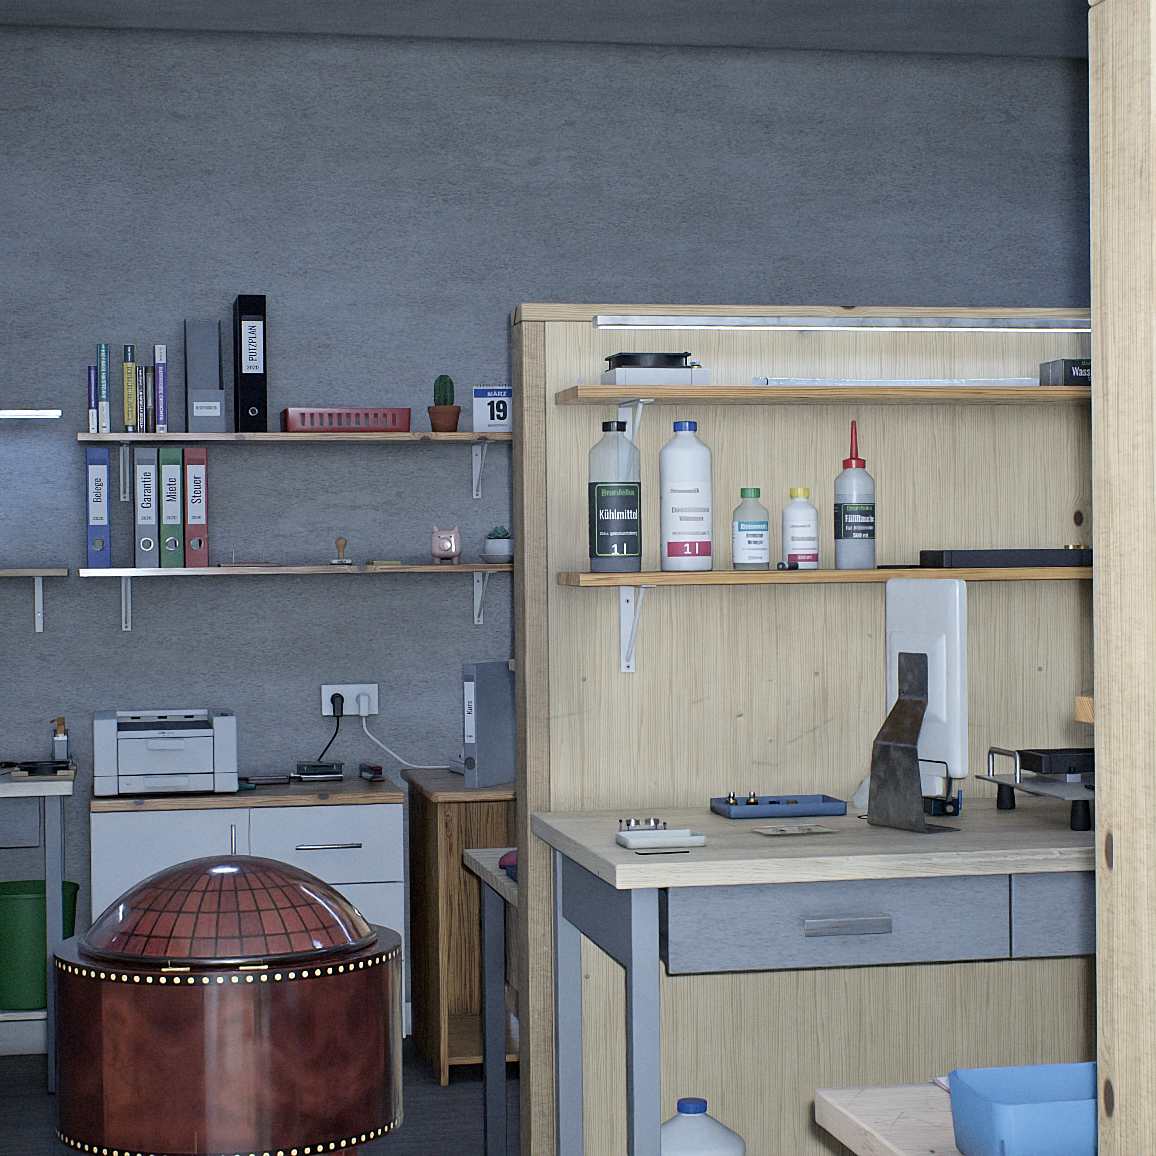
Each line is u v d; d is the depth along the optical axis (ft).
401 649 21.714
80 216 21.120
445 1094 19.340
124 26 21.078
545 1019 13.172
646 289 22.126
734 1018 13.396
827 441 13.470
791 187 22.389
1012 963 13.716
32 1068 20.487
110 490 21.193
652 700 13.286
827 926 11.140
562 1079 12.940
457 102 21.765
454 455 21.791
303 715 21.546
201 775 20.027
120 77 21.176
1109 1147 5.531
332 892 9.795
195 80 21.304
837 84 22.466
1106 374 5.490
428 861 20.217
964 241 22.727
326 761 21.340
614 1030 13.262
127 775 20.937
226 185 21.366
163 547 20.400
